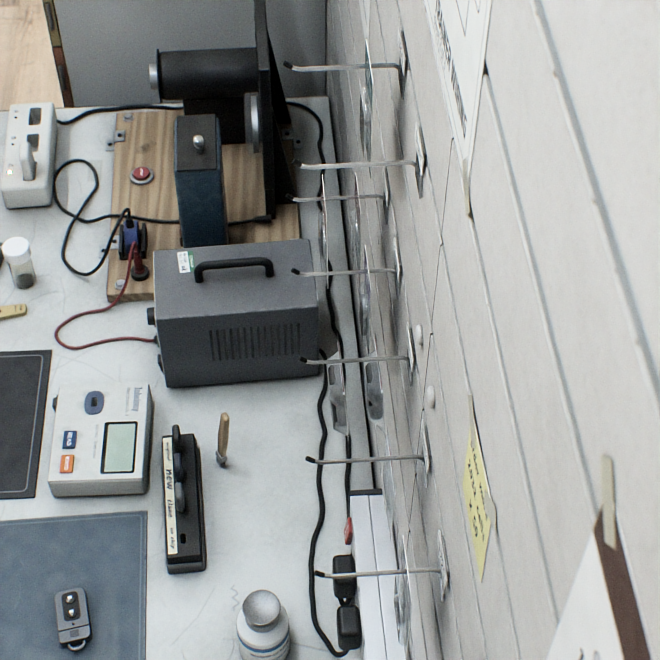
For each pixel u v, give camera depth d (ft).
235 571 4.697
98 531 4.799
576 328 1.632
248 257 5.086
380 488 4.417
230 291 4.964
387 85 3.752
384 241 4.105
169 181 6.003
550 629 1.892
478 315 2.376
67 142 6.271
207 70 5.792
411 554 3.806
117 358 5.365
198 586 4.656
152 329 5.472
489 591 2.425
